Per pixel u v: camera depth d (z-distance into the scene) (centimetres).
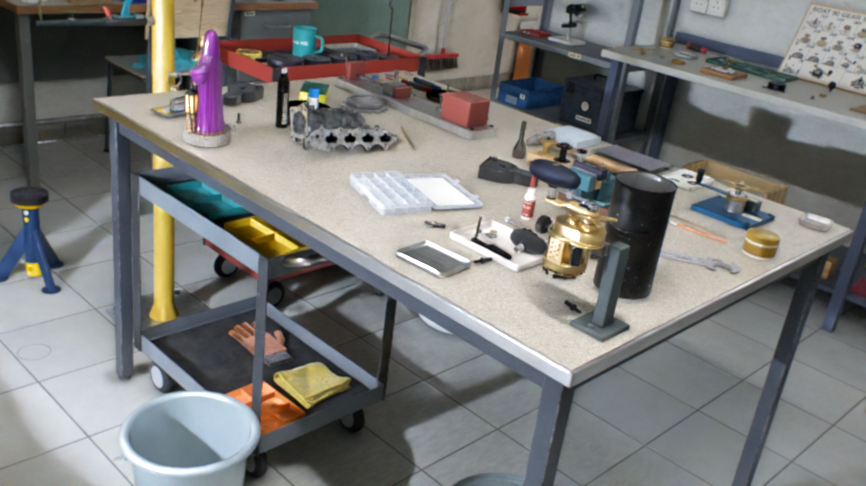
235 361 235.0
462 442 236.6
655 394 271.8
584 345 130.0
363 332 284.3
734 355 301.8
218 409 197.2
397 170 192.2
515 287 145.2
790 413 271.7
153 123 200.9
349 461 223.4
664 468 237.5
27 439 216.3
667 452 244.4
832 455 253.7
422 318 294.2
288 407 218.0
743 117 393.1
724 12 386.6
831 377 296.2
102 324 269.1
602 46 432.4
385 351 223.8
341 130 193.9
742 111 392.8
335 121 202.4
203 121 189.0
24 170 374.9
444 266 148.6
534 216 176.7
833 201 372.7
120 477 207.7
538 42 421.5
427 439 235.9
